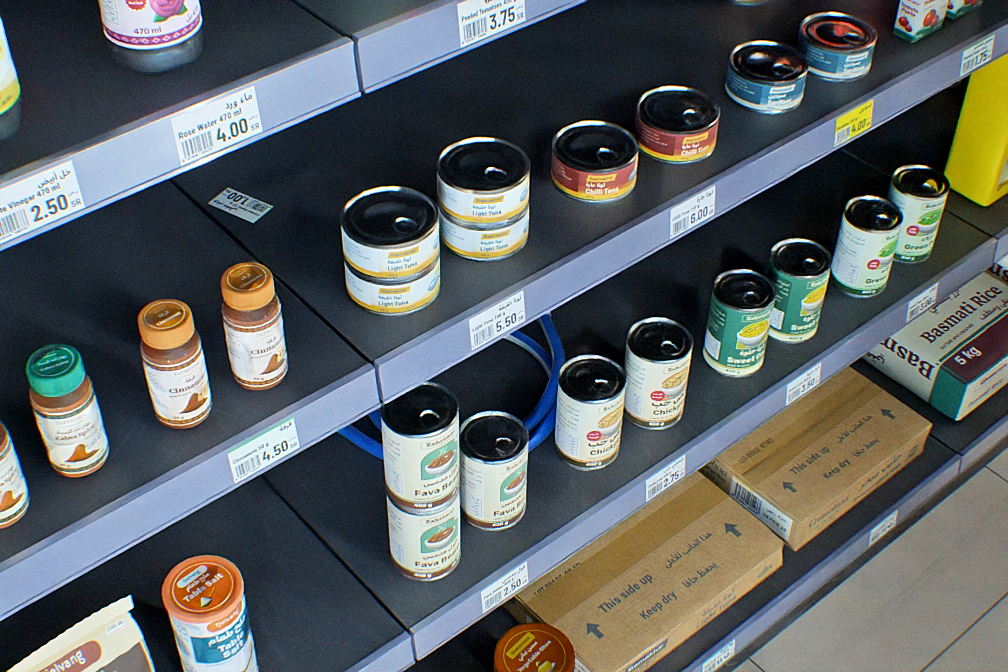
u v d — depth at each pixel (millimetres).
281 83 908
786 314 1655
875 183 1936
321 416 1125
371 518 1472
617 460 1540
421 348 1168
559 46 1525
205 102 873
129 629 1171
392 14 960
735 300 1584
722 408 1603
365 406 1154
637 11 1586
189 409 1070
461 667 1790
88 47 923
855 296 1751
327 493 1497
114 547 1040
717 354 1628
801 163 1426
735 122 1420
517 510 1458
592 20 1569
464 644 1817
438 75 1477
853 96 1461
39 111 865
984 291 2220
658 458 1543
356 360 1148
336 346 1160
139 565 1420
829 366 1688
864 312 1732
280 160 1357
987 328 2151
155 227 1276
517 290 1215
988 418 2140
